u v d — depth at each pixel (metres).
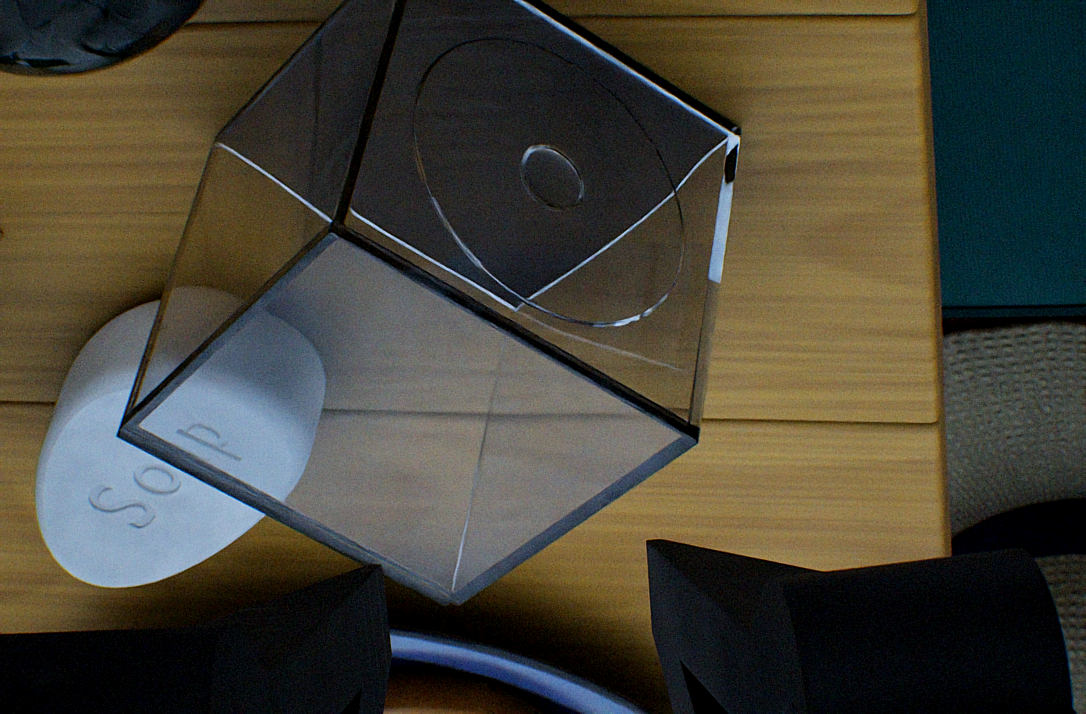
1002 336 1.055
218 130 0.489
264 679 0.191
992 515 1.124
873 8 0.437
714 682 0.212
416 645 0.598
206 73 0.477
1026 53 0.728
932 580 0.176
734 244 0.492
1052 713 0.171
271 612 0.221
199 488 0.544
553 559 0.589
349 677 0.226
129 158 0.500
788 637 0.176
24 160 0.505
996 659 0.172
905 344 0.508
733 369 0.523
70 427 0.533
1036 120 0.748
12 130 0.498
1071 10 0.712
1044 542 1.095
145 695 0.173
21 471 0.596
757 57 0.451
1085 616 1.067
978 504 1.121
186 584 0.624
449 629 0.621
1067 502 1.104
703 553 0.234
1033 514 1.108
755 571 0.221
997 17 0.719
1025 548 1.098
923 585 0.176
